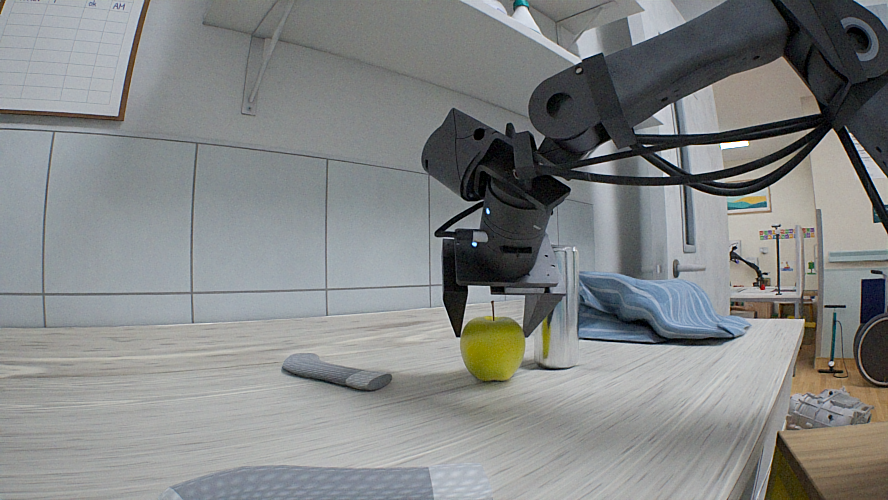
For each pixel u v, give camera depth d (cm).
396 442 30.4
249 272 55.7
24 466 16.7
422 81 77.7
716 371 44.7
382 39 61.2
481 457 27.6
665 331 63.9
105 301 42.3
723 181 175.5
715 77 29.9
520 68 72.2
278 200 58.9
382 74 71.7
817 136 27.2
